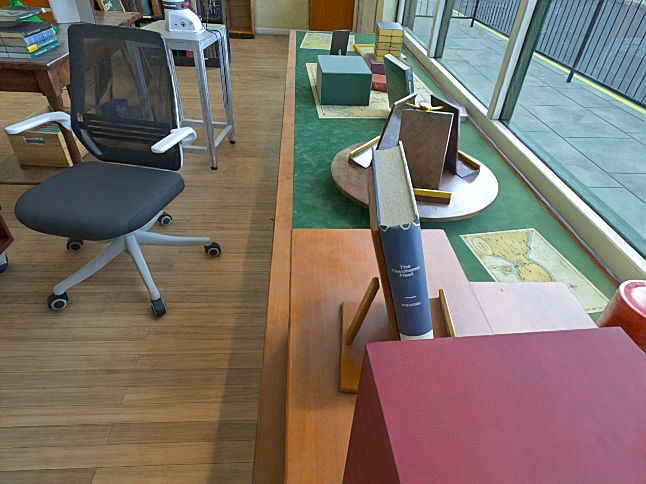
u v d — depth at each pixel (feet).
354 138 5.028
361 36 9.884
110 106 5.210
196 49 7.054
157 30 7.400
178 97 9.066
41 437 4.000
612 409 0.577
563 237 3.529
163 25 7.771
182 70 13.994
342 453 1.255
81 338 4.946
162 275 5.878
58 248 6.259
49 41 5.852
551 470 0.507
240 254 6.326
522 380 0.607
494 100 5.069
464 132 5.327
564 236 3.541
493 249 3.349
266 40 18.208
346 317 1.660
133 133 5.264
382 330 1.614
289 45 8.849
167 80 4.970
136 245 5.552
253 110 11.282
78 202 4.645
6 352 4.750
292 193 3.937
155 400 4.347
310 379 1.454
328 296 1.787
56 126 7.334
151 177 5.276
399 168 1.187
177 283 5.761
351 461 0.826
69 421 4.134
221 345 4.945
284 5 18.493
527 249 3.368
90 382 4.486
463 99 6.002
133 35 4.844
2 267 5.741
